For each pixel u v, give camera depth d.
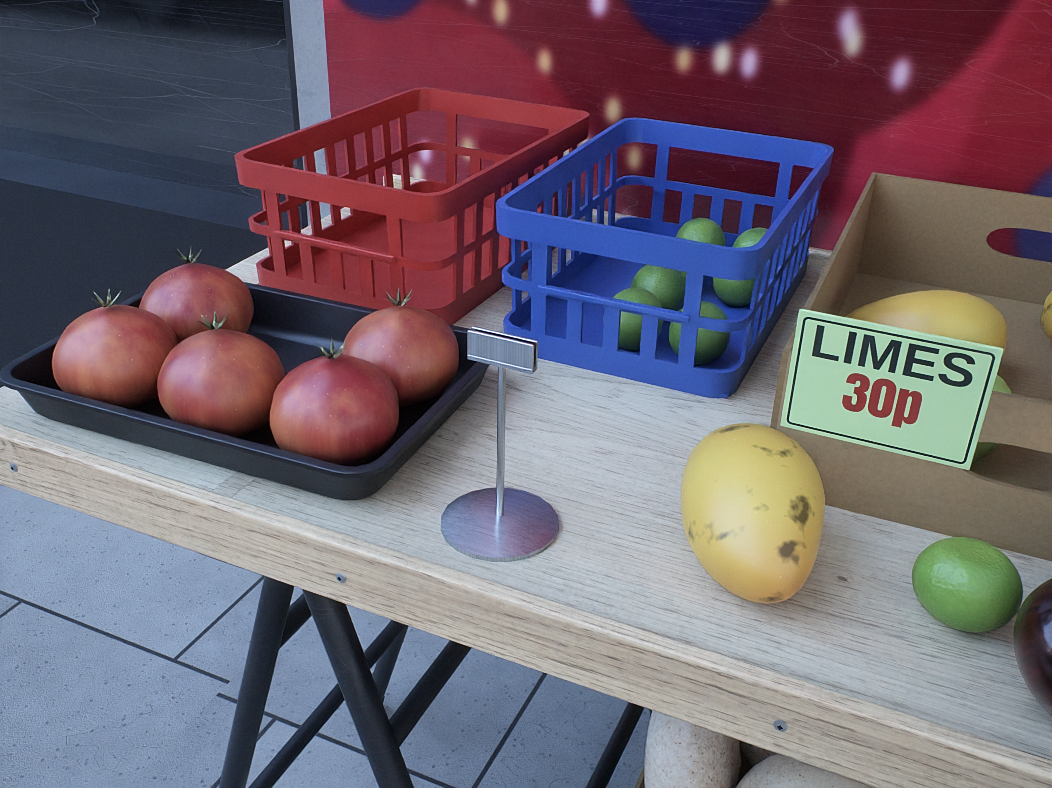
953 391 0.475
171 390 0.671
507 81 1.194
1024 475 0.688
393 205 0.808
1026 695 0.520
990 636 0.557
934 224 0.940
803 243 0.921
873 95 1.038
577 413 0.751
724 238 0.973
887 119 1.042
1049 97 0.974
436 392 0.734
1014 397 0.581
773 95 1.078
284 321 0.839
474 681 1.503
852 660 0.538
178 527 0.642
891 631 0.558
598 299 0.772
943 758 0.479
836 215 1.106
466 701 1.469
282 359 0.806
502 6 1.157
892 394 0.488
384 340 0.711
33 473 0.681
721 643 0.547
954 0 0.971
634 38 1.112
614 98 1.150
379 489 0.653
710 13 1.068
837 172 1.086
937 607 0.546
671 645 0.524
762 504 0.552
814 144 0.949
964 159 1.029
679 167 1.155
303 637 1.572
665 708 0.538
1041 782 0.462
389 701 1.465
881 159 1.062
